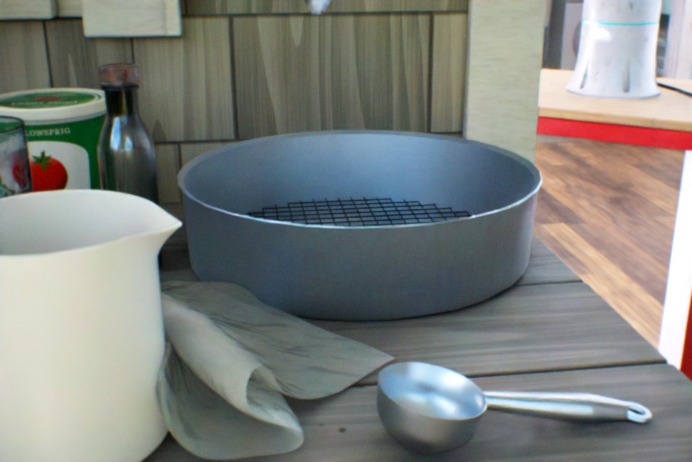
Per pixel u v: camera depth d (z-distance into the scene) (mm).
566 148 4802
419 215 843
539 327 604
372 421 485
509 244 645
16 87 853
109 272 399
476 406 461
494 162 804
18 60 845
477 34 885
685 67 4775
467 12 892
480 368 546
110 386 415
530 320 615
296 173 874
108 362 411
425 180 872
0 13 795
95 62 856
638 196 3890
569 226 3484
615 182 4118
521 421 485
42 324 389
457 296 622
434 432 427
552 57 6395
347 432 475
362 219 831
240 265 626
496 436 470
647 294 2808
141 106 877
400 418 431
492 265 634
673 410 496
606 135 1261
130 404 427
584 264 3072
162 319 456
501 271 647
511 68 903
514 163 772
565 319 617
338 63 891
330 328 604
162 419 457
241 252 620
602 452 455
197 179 763
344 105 907
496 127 923
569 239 3331
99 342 405
